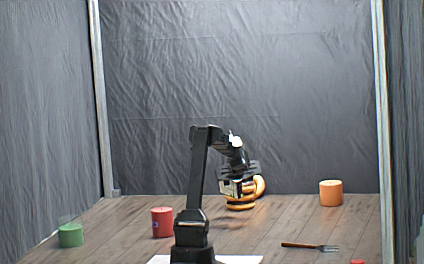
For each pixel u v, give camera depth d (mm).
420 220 3714
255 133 4293
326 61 4180
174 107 4369
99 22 4394
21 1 3795
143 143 4427
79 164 4240
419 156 3698
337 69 4174
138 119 4417
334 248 3519
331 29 4156
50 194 3993
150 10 4328
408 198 3376
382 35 2951
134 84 4398
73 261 3635
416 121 3665
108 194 4465
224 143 3522
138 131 4425
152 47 4350
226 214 4077
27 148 3806
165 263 3512
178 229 3378
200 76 4315
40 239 3882
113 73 4410
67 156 4143
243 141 4310
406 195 3308
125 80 4400
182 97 4347
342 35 4145
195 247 3366
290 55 4210
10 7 3715
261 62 4244
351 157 4208
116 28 4375
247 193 4103
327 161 4238
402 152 3266
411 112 3533
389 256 3049
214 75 4305
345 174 4229
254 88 4266
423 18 4434
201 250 3334
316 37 4171
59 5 4108
